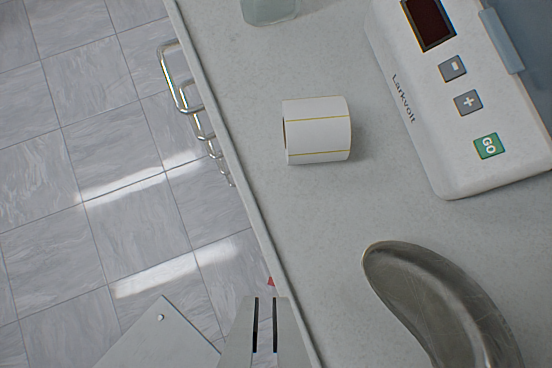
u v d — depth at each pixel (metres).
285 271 0.335
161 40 1.369
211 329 1.147
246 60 0.382
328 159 0.322
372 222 0.345
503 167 0.288
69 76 1.337
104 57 1.353
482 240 0.341
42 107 1.310
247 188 0.340
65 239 1.208
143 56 1.355
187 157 1.270
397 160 0.358
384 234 0.342
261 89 0.374
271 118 0.367
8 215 1.225
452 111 0.308
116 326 1.149
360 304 0.329
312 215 0.346
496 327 0.299
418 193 0.351
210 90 0.364
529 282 0.333
